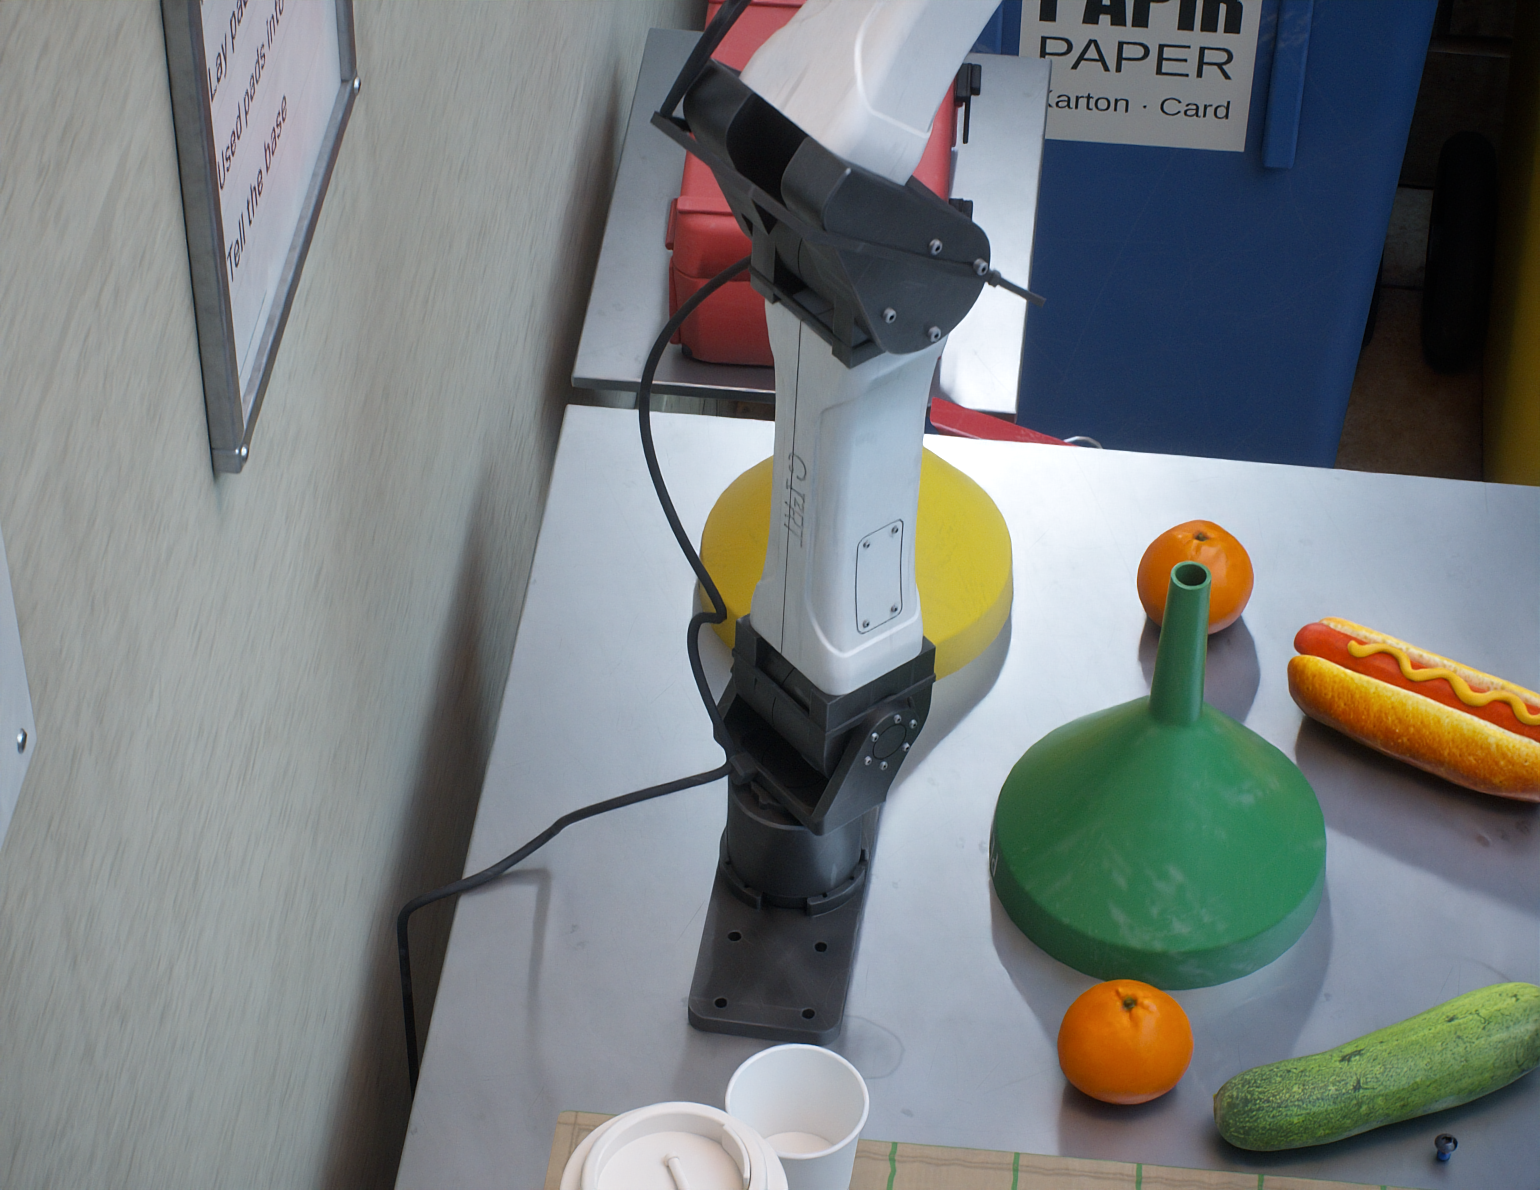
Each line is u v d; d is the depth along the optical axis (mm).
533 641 2004
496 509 2226
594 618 2017
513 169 2177
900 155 1577
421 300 1912
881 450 1700
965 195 2465
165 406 1390
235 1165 1631
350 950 1868
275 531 1605
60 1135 1323
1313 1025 1835
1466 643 2013
